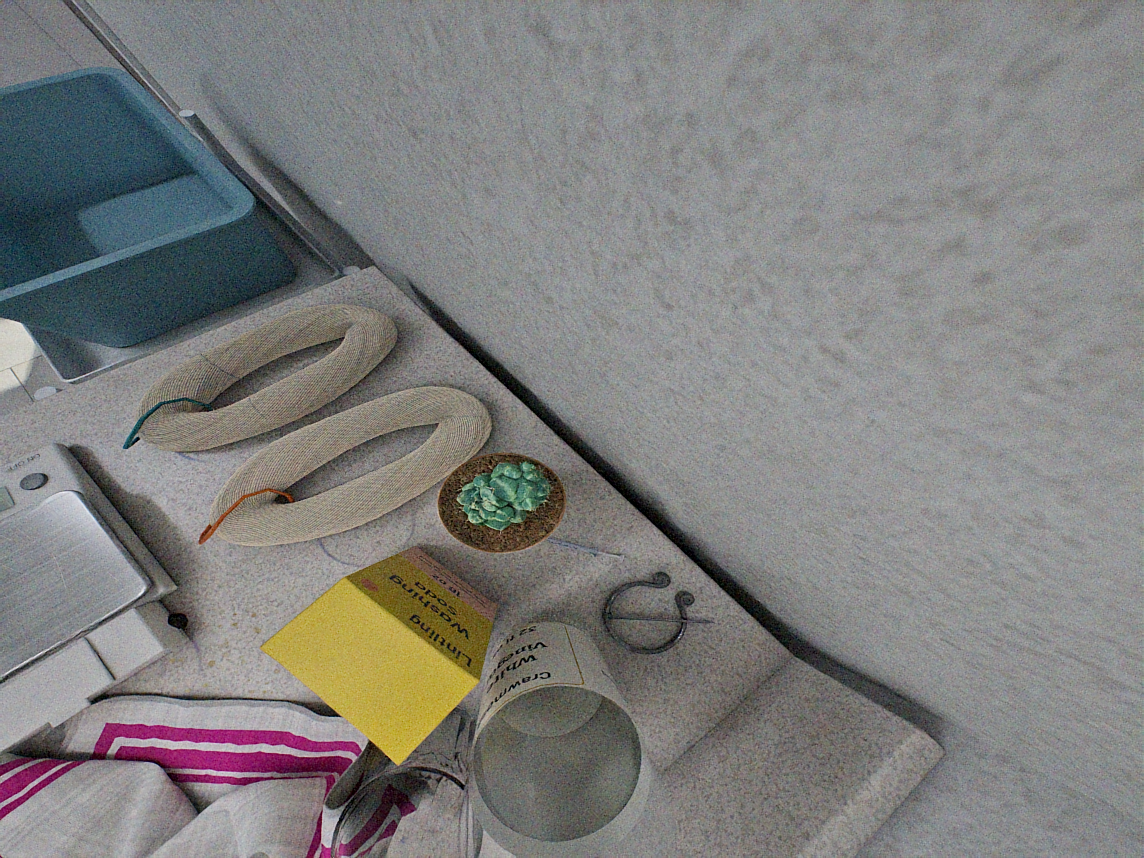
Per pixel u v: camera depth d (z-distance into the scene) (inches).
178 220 21.91
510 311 10.09
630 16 2.99
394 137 7.60
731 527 9.73
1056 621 4.26
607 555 12.13
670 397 7.06
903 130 2.35
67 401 13.17
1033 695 5.56
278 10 7.27
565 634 9.87
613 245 5.12
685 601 11.85
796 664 11.25
